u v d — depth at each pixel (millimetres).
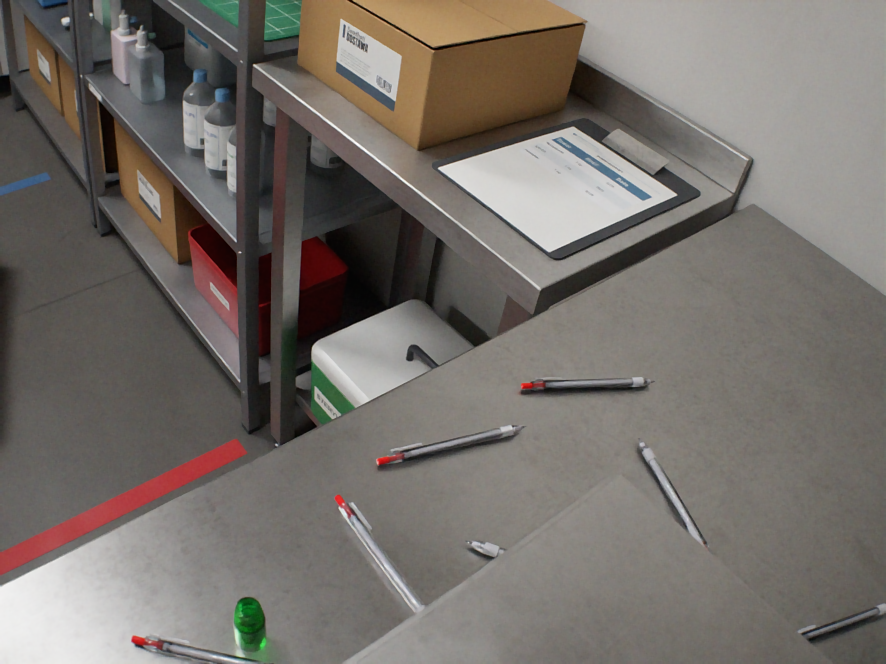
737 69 1036
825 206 1011
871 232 970
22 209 2228
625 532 375
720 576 363
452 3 1064
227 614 531
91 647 490
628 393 763
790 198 1049
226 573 555
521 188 1002
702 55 1070
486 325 1686
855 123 933
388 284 1921
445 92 1002
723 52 1042
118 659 489
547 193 1003
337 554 584
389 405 703
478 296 1671
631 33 1147
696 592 354
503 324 979
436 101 1001
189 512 587
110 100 1764
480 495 646
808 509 686
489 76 1040
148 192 1938
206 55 1831
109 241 2183
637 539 372
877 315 942
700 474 700
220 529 581
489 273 917
